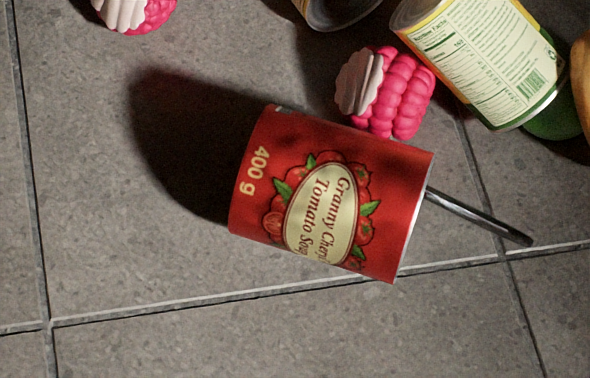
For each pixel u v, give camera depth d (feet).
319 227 2.679
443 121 3.104
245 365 2.735
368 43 3.213
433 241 2.927
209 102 3.084
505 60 2.859
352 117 2.969
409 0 3.015
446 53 2.865
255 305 2.811
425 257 2.904
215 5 3.242
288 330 2.785
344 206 2.656
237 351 2.751
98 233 2.876
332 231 2.676
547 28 3.280
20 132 3.009
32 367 2.698
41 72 3.095
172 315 2.784
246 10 3.240
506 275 2.903
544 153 3.077
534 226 2.968
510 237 2.914
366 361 2.760
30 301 2.777
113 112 3.049
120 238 2.873
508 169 3.045
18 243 2.848
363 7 3.224
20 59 3.111
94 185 2.940
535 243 2.944
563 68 2.921
